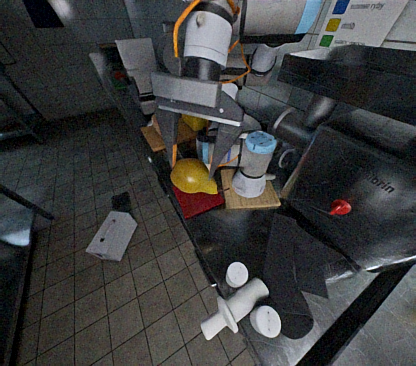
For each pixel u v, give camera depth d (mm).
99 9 2284
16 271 1006
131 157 2107
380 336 327
